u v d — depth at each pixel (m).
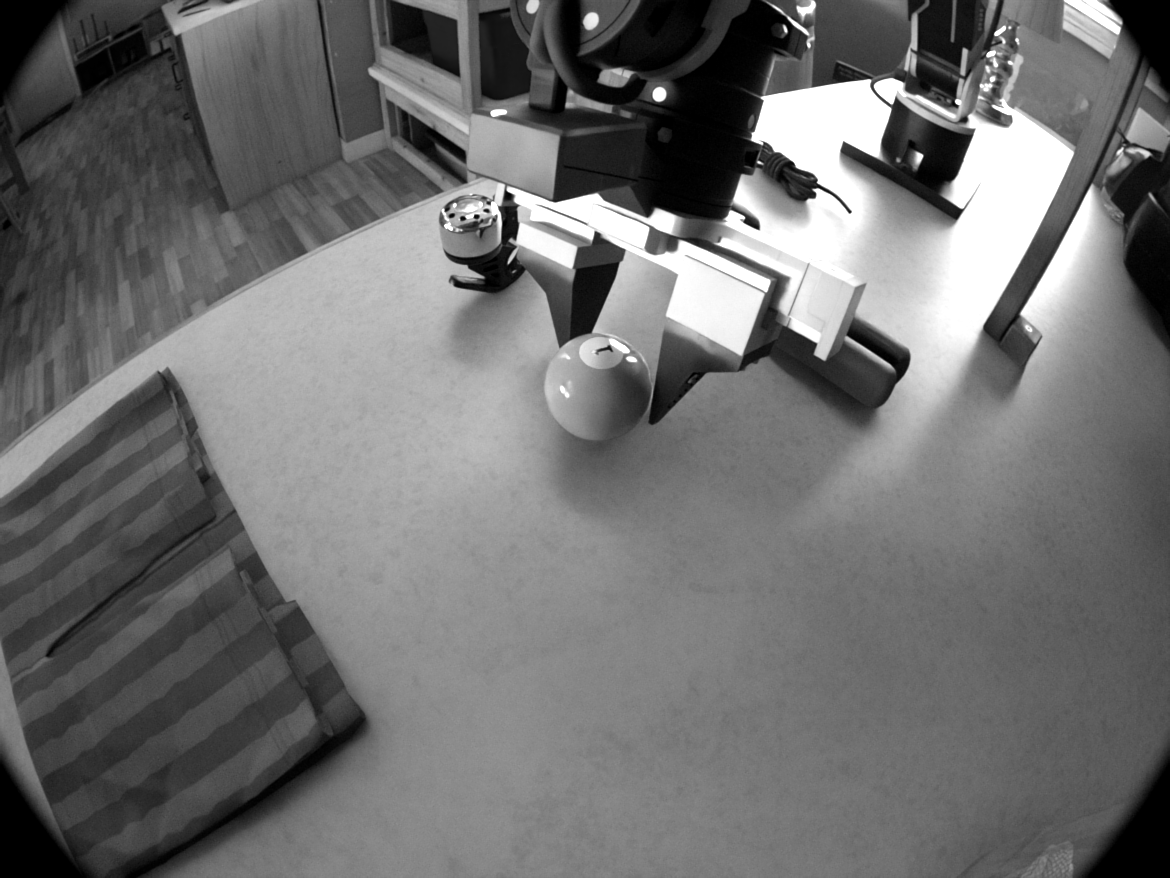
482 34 1.591
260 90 1.851
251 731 0.206
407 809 0.203
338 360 0.340
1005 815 0.192
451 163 2.227
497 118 0.169
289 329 0.354
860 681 0.241
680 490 0.299
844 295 0.209
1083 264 0.483
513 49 1.658
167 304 1.792
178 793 0.181
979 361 0.369
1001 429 0.333
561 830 0.203
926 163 0.494
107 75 3.886
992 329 0.381
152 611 0.232
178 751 0.193
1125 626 0.246
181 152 2.541
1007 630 0.252
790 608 0.264
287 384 0.328
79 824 0.153
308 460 0.299
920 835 0.193
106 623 0.224
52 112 3.719
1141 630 0.242
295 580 0.259
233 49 1.639
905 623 0.258
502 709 0.233
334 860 0.184
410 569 0.268
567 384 0.272
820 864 0.191
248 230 2.041
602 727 0.230
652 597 0.266
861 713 0.232
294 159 2.187
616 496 0.296
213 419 0.311
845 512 0.294
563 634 0.254
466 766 0.217
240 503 0.281
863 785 0.211
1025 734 0.216
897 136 0.502
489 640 0.251
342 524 0.279
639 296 0.381
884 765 0.216
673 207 0.229
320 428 0.311
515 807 0.208
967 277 0.429
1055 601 0.260
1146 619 0.246
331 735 0.206
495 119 0.169
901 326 0.382
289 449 0.302
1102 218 0.579
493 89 1.758
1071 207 0.276
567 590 0.266
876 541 0.285
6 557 0.224
